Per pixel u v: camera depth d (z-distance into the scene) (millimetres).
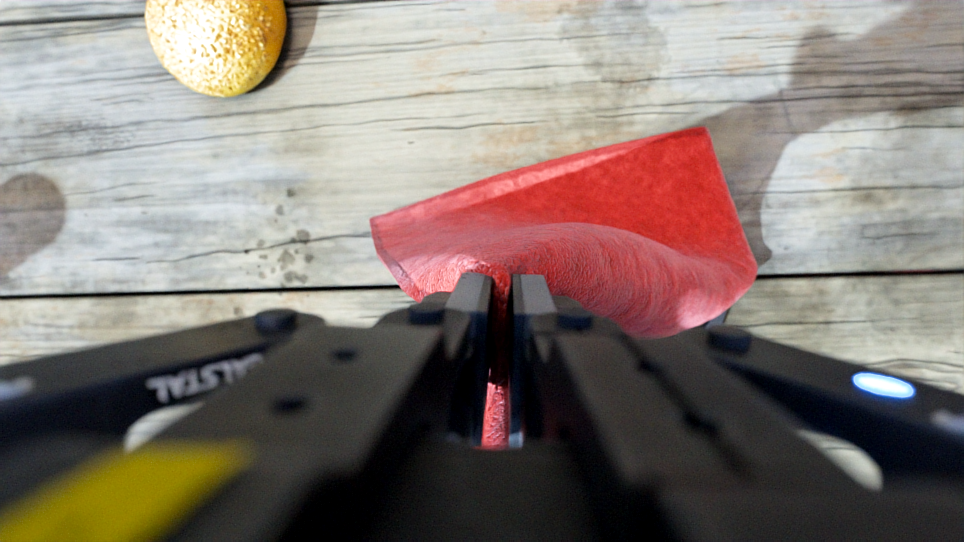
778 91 272
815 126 272
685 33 275
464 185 287
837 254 273
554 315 73
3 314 310
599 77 279
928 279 270
